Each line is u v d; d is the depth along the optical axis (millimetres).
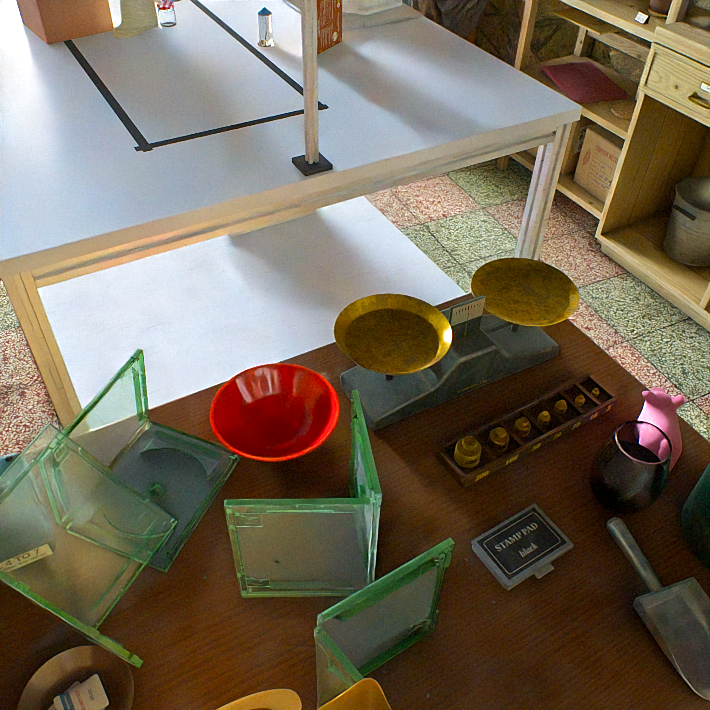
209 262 2246
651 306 2519
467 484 841
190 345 1966
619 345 2364
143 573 753
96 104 1523
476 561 774
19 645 693
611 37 2829
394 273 2232
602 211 2746
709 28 2150
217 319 2049
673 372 2278
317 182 1336
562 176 2934
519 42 2819
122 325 2018
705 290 2447
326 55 1757
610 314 2480
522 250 1874
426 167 1484
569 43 3078
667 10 2353
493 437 868
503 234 2822
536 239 1839
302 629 713
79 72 1641
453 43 1841
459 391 943
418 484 847
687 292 2436
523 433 887
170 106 1526
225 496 826
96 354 1930
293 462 865
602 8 2437
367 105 1557
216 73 1659
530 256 1860
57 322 2019
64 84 1592
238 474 850
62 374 1323
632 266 2641
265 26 1751
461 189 3064
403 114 1530
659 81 2207
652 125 2418
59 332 1989
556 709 664
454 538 795
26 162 1336
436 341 881
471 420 923
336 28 1784
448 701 667
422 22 1948
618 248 2619
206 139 1422
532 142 1588
